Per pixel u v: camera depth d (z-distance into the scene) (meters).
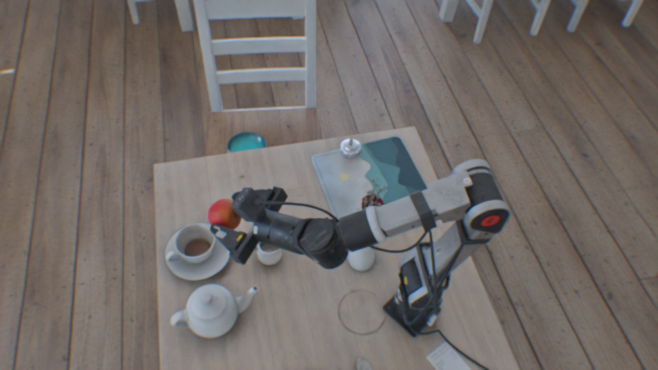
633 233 2.122
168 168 1.317
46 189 2.179
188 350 1.046
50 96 2.500
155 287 1.931
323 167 1.327
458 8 2.995
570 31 2.883
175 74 2.611
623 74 2.694
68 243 2.031
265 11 1.606
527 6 3.023
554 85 2.632
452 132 2.425
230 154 1.349
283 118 1.830
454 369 1.037
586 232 2.119
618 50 2.807
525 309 1.916
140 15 2.883
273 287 1.132
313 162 1.336
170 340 1.058
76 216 2.105
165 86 2.559
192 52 2.713
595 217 2.164
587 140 2.417
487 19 2.697
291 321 1.087
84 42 2.738
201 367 1.027
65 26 2.811
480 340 1.073
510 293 1.952
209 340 1.059
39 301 1.887
